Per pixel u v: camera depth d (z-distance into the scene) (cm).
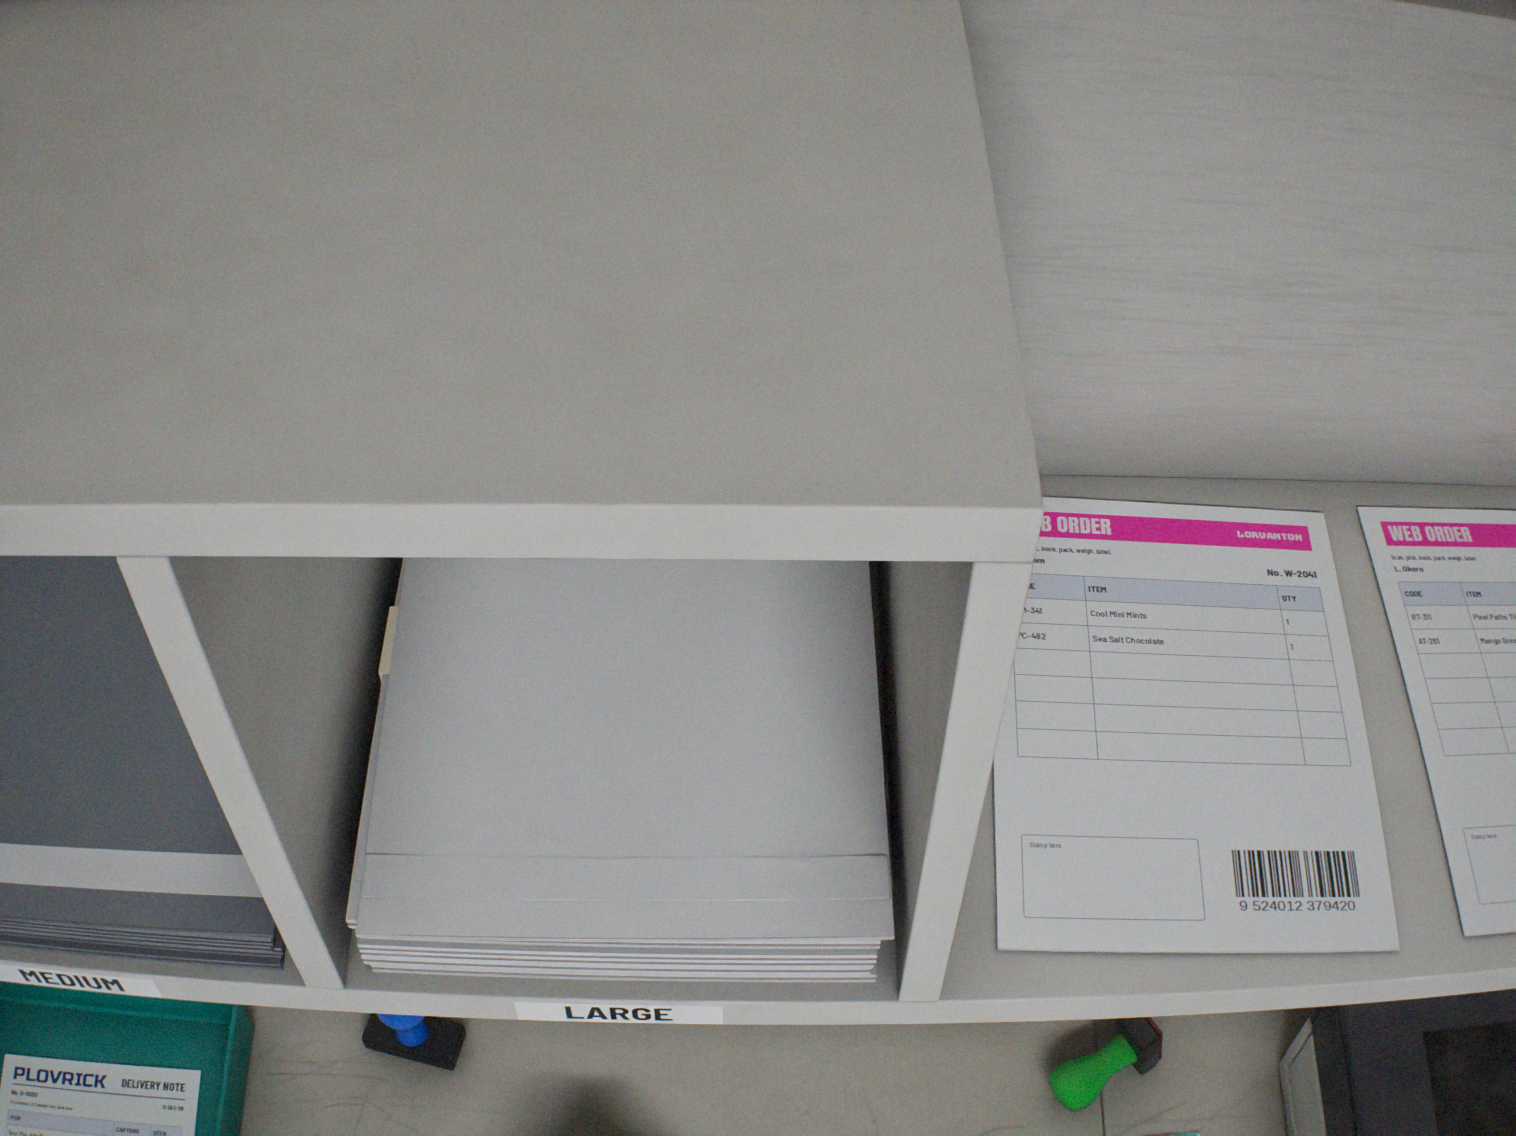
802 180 44.4
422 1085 102.5
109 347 40.2
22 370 39.7
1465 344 64.8
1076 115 57.1
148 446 37.9
